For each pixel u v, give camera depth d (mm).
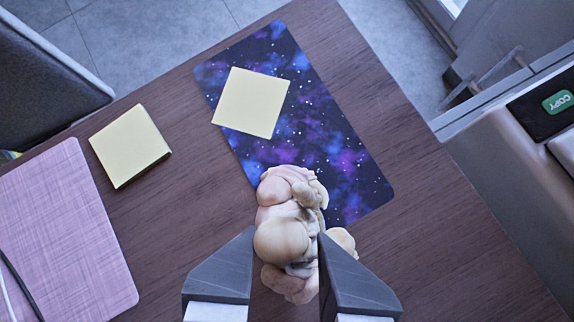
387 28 1172
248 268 134
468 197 321
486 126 327
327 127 353
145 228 355
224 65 385
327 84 365
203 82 383
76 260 355
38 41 512
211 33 1259
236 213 346
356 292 127
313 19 385
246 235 163
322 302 146
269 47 382
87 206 367
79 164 380
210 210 351
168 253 346
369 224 327
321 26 382
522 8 713
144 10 1322
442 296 305
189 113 379
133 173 361
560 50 482
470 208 319
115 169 365
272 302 323
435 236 317
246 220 344
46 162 386
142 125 373
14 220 375
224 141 366
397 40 1157
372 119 350
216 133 369
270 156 354
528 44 747
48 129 681
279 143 355
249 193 349
